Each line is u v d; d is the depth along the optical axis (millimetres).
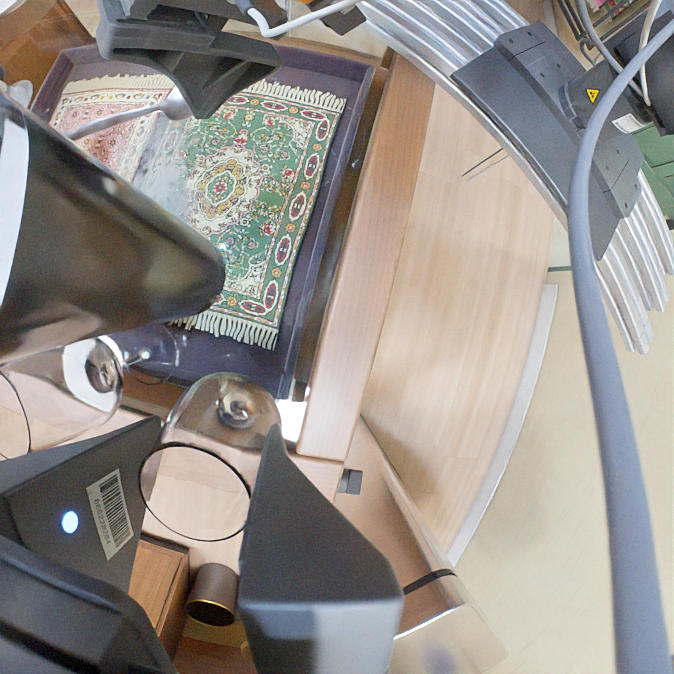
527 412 1180
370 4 146
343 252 203
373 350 211
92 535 52
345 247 201
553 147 175
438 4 153
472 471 1292
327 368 208
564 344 1049
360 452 844
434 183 1093
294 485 58
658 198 1185
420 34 155
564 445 923
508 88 164
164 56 86
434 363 1187
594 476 741
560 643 522
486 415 1258
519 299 1209
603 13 551
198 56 104
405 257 1117
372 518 572
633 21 62
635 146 189
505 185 1134
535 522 920
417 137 195
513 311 1211
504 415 1274
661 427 545
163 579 867
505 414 1274
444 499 1292
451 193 1108
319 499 53
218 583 1049
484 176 1117
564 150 177
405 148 195
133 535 70
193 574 1179
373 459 778
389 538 497
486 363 1222
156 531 1123
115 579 55
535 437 1089
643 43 52
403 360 1167
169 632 732
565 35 906
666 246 218
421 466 1244
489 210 1139
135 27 57
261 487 56
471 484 1303
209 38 83
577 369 954
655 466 526
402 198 200
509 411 1276
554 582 697
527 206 1161
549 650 539
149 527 1116
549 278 1195
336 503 679
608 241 193
